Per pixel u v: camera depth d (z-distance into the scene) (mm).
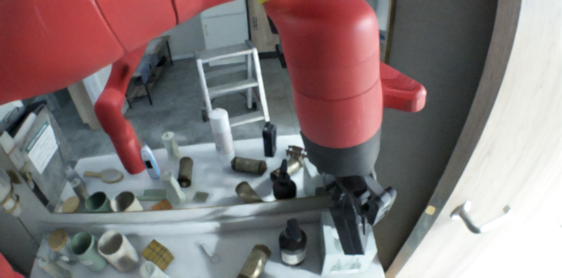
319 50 157
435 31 427
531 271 1105
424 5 394
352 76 170
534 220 788
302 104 207
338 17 147
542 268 1084
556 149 426
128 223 727
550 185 576
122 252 613
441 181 436
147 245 726
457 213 452
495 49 259
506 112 300
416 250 544
